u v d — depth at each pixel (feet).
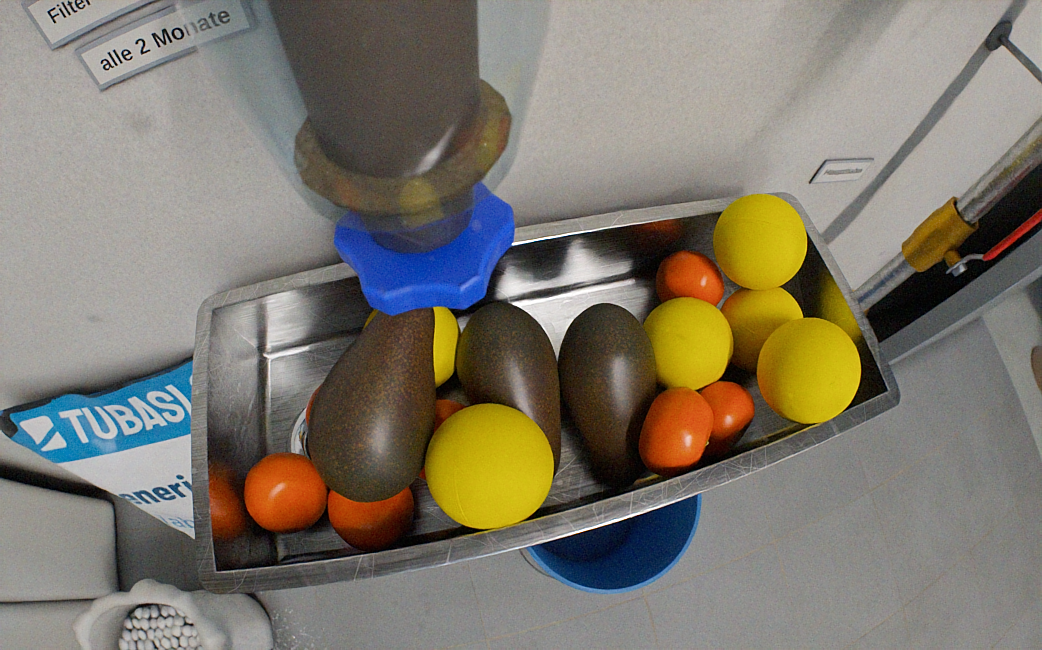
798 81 0.800
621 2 0.595
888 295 2.813
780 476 2.693
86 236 0.677
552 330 1.070
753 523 2.559
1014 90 0.853
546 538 0.647
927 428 2.830
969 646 1.996
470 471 0.623
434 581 2.389
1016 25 0.614
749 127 0.919
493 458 0.628
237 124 0.617
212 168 0.674
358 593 2.328
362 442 0.648
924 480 2.640
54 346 0.929
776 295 0.894
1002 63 0.745
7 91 0.368
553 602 2.356
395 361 0.688
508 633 2.269
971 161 1.236
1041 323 3.375
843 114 0.916
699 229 0.998
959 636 2.050
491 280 0.989
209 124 0.596
